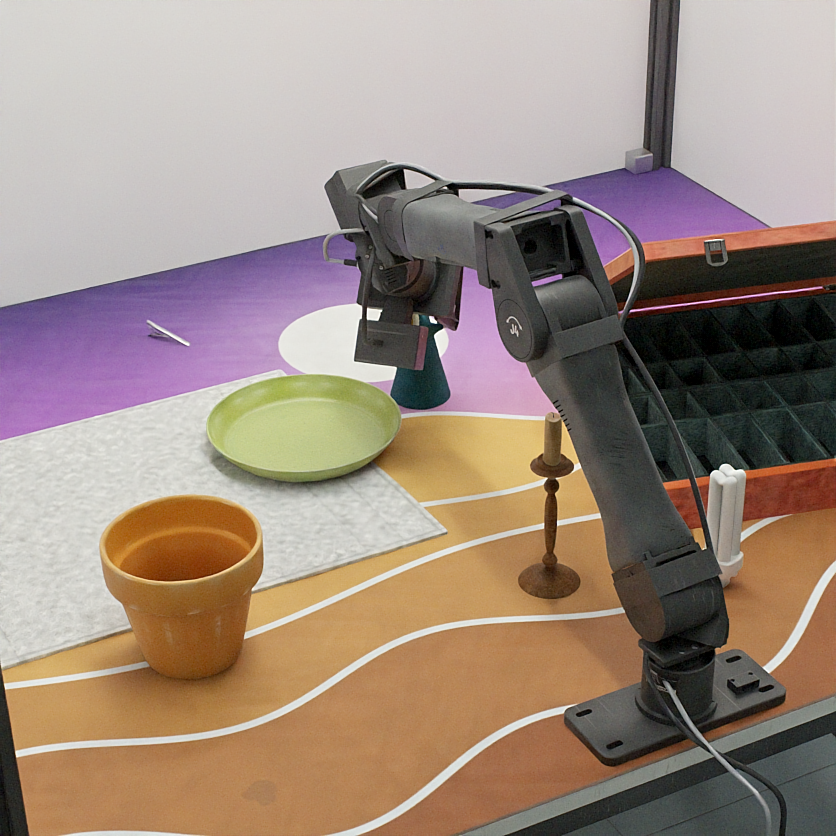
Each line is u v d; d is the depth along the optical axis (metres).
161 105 2.310
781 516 1.915
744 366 2.101
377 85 2.439
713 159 2.592
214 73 2.324
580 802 1.573
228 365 2.202
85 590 1.812
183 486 1.969
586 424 1.602
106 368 2.199
